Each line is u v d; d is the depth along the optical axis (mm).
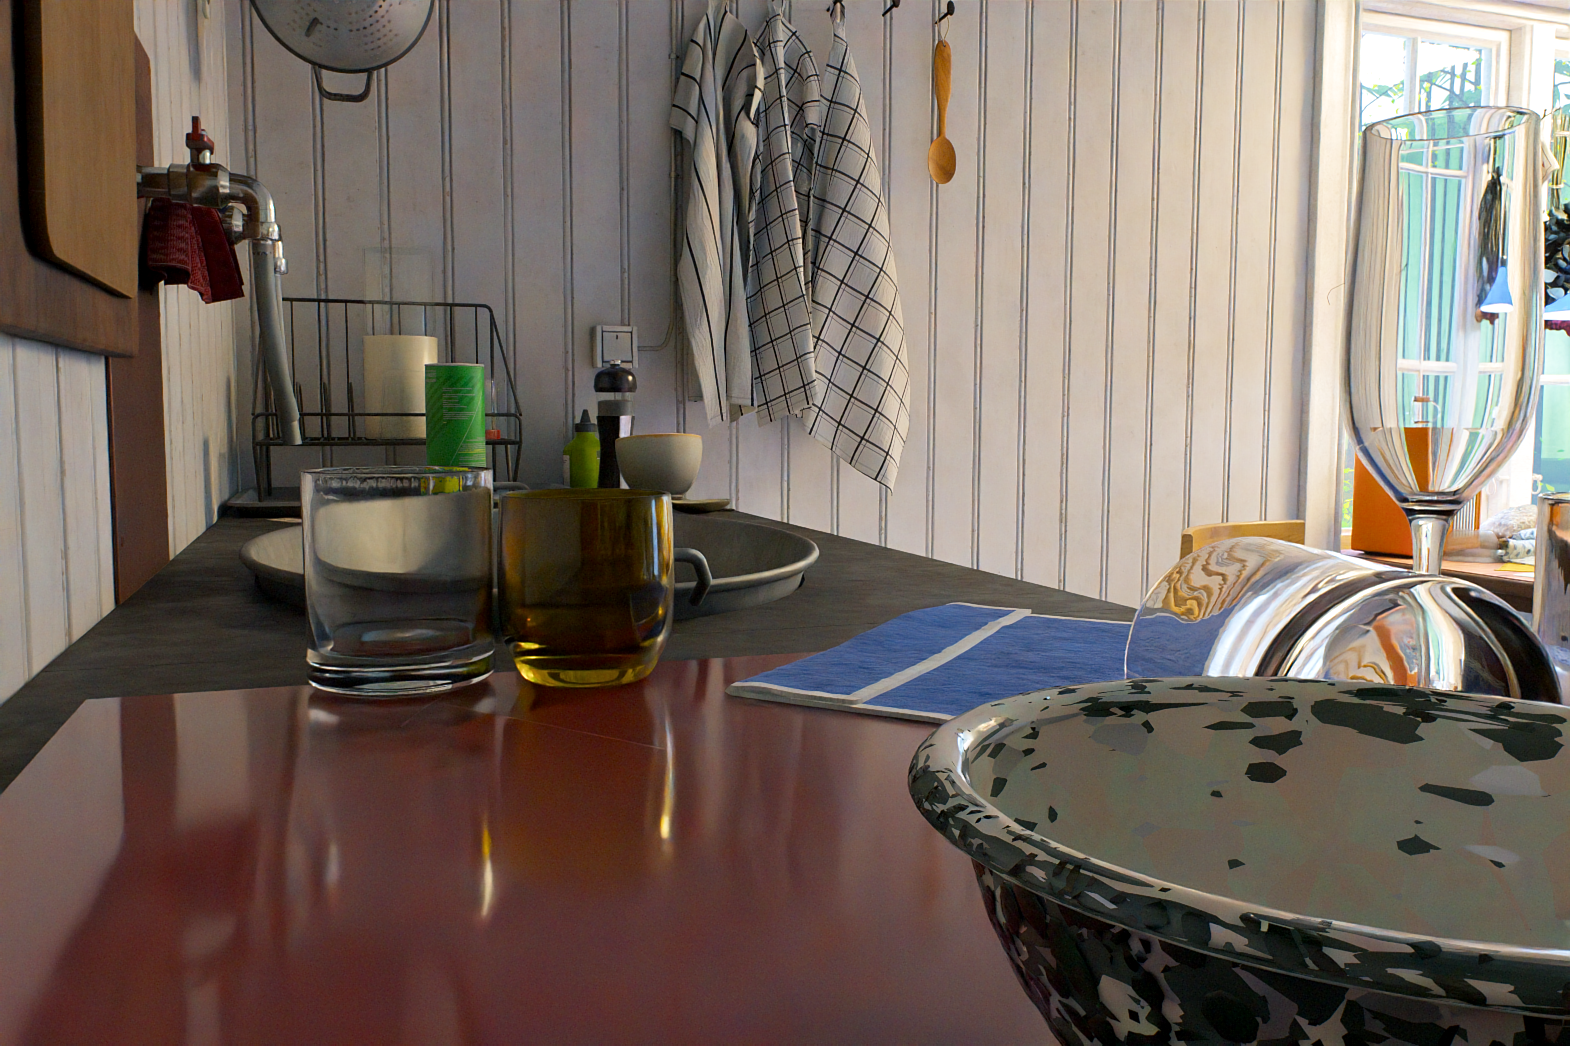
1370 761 271
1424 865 261
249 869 330
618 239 1924
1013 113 2135
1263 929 146
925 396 2122
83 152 581
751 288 1983
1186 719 276
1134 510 2283
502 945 283
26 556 574
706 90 1891
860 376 1978
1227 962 156
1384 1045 149
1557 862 245
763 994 260
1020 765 252
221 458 1503
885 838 356
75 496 678
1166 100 2236
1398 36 2588
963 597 834
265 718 494
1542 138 2662
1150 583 2308
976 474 2167
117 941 285
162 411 990
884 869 331
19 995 258
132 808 381
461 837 356
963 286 2130
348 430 1778
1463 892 254
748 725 485
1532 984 134
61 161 535
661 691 544
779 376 1946
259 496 1542
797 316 1914
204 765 427
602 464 1757
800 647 653
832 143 1981
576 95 1885
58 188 530
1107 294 2231
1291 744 276
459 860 337
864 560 1045
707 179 1881
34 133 505
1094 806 265
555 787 403
